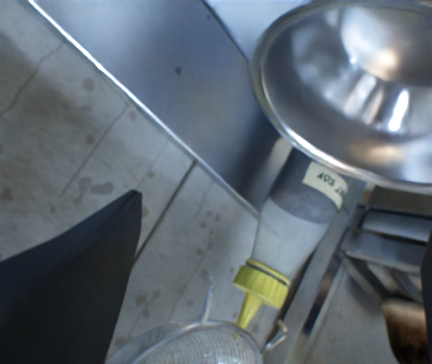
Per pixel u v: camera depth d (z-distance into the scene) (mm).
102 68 250
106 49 249
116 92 277
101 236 72
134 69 264
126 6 255
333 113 277
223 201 360
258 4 271
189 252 340
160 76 278
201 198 342
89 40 241
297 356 410
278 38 213
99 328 77
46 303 56
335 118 277
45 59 244
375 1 146
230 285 380
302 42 244
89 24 240
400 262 387
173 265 330
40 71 242
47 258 61
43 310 55
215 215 355
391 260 394
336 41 256
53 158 254
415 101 260
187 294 345
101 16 244
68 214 265
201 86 303
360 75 270
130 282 304
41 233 255
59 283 59
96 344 77
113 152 281
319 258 443
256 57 211
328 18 239
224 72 317
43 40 241
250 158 349
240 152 340
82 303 68
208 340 369
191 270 344
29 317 52
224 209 362
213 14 303
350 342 558
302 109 268
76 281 64
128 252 89
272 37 192
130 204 85
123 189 290
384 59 253
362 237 427
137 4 260
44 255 62
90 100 266
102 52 248
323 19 237
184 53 289
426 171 245
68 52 252
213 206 352
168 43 279
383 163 263
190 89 296
